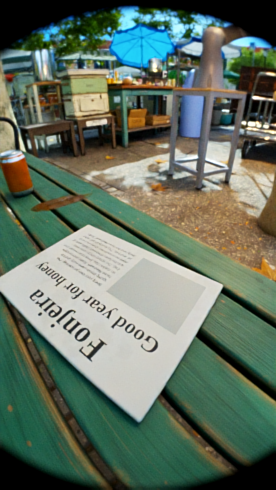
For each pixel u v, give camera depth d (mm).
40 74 2364
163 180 1894
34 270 320
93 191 576
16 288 290
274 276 923
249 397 185
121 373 202
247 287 297
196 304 267
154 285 293
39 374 210
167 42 4786
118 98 8573
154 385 193
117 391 189
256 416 171
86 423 172
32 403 183
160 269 318
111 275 310
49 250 359
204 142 1477
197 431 176
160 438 163
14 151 530
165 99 3727
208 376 204
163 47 5008
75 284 296
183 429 168
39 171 740
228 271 323
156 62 2873
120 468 144
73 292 284
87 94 2391
